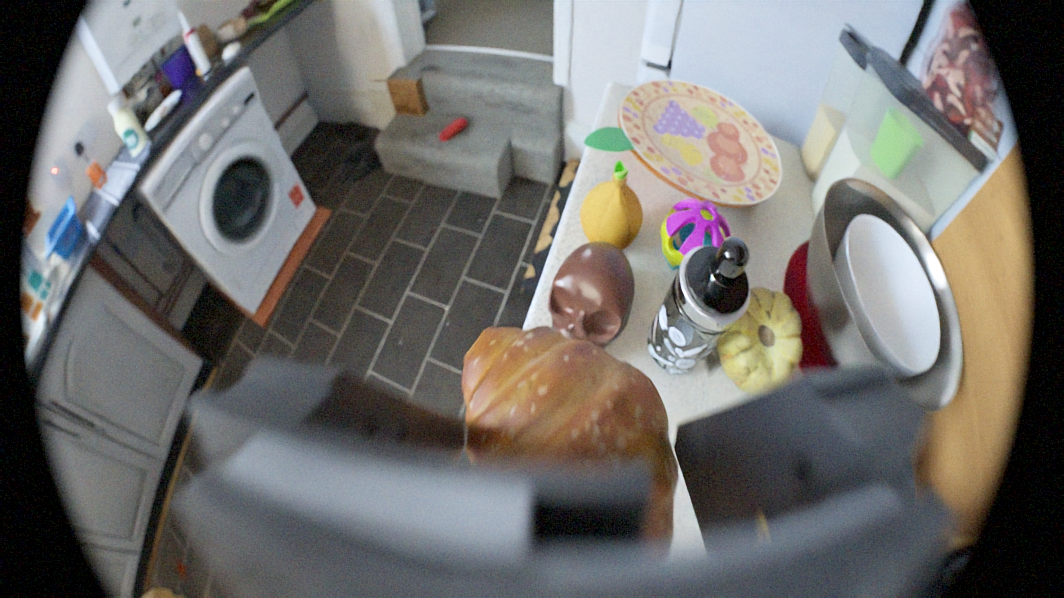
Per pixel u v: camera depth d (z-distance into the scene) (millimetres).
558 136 1602
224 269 1164
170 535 859
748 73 539
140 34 609
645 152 436
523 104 1533
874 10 306
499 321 1400
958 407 192
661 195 468
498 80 1503
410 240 1600
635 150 446
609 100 577
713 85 594
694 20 512
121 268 954
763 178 422
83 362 533
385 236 1618
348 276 1520
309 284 1507
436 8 2045
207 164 961
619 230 376
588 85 1435
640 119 476
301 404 55
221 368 1296
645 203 462
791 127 572
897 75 219
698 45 546
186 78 978
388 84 1603
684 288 269
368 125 2054
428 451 106
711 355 359
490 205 1680
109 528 536
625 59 1277
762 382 276
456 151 1578
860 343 229
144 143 723
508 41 1699
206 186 959
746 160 449
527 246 1562
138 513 712
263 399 55
